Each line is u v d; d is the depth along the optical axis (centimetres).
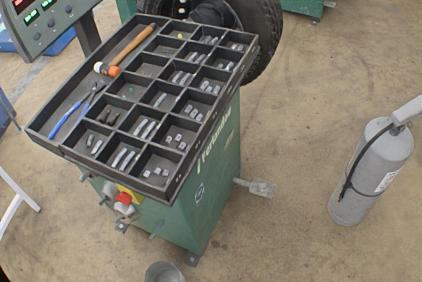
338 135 178.5
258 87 205.6
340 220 141.1
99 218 150.4
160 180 71.0
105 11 284.8
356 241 138.0
